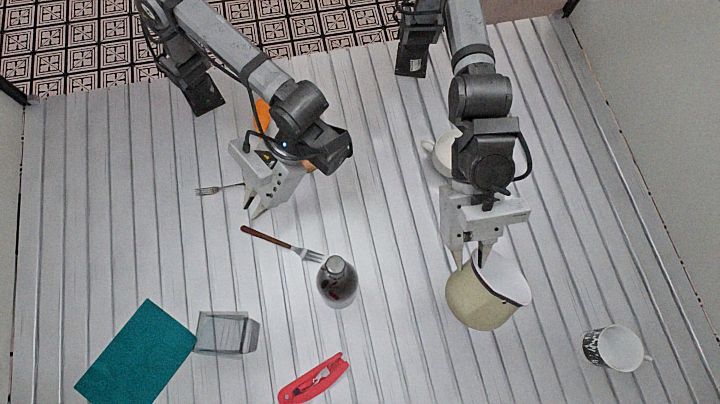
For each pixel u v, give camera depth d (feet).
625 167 3.280
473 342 2.841
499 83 1.786
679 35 2.729
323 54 3.592
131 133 3.367
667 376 2.786
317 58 3.577
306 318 2.878
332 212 3.130
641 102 3.133
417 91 3.488
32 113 3.371
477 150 1.694
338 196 3.214
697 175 2.792
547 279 3.020
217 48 2.036
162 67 2.847
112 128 3.336
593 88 3.513
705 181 2.743
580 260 3.034
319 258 2.947
